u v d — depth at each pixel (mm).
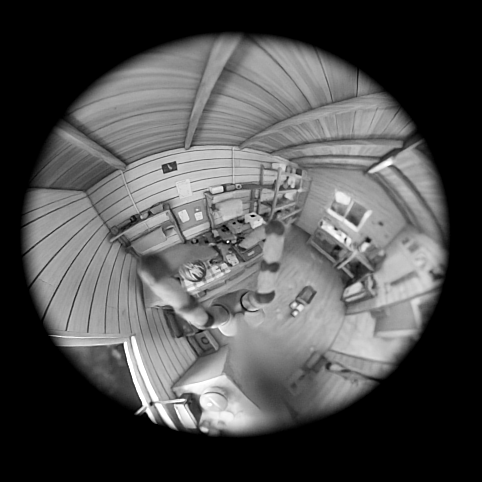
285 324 883
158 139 262
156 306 575
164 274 186
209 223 1291
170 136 294
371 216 620
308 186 1961
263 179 1253
